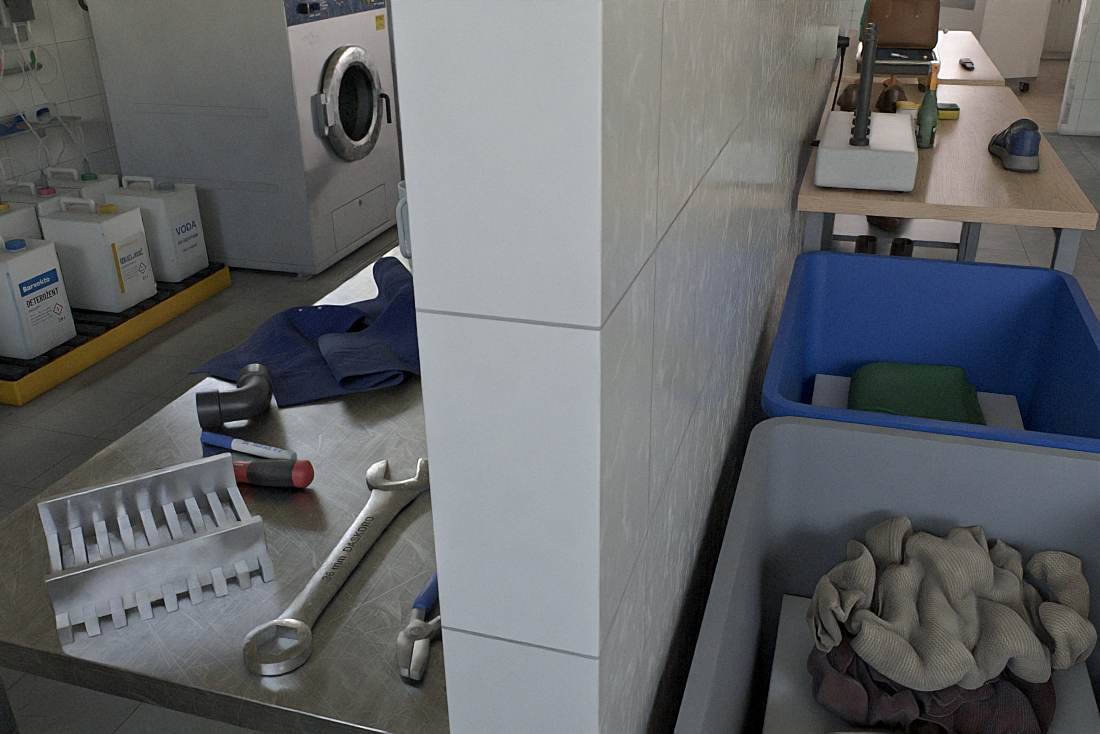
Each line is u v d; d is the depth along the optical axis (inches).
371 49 181.50
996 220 83.05
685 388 36.82
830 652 52.02
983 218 83.30
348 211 179.90
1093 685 55.29
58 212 146.22
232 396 48.53
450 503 25.94
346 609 35.98
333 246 176.14
